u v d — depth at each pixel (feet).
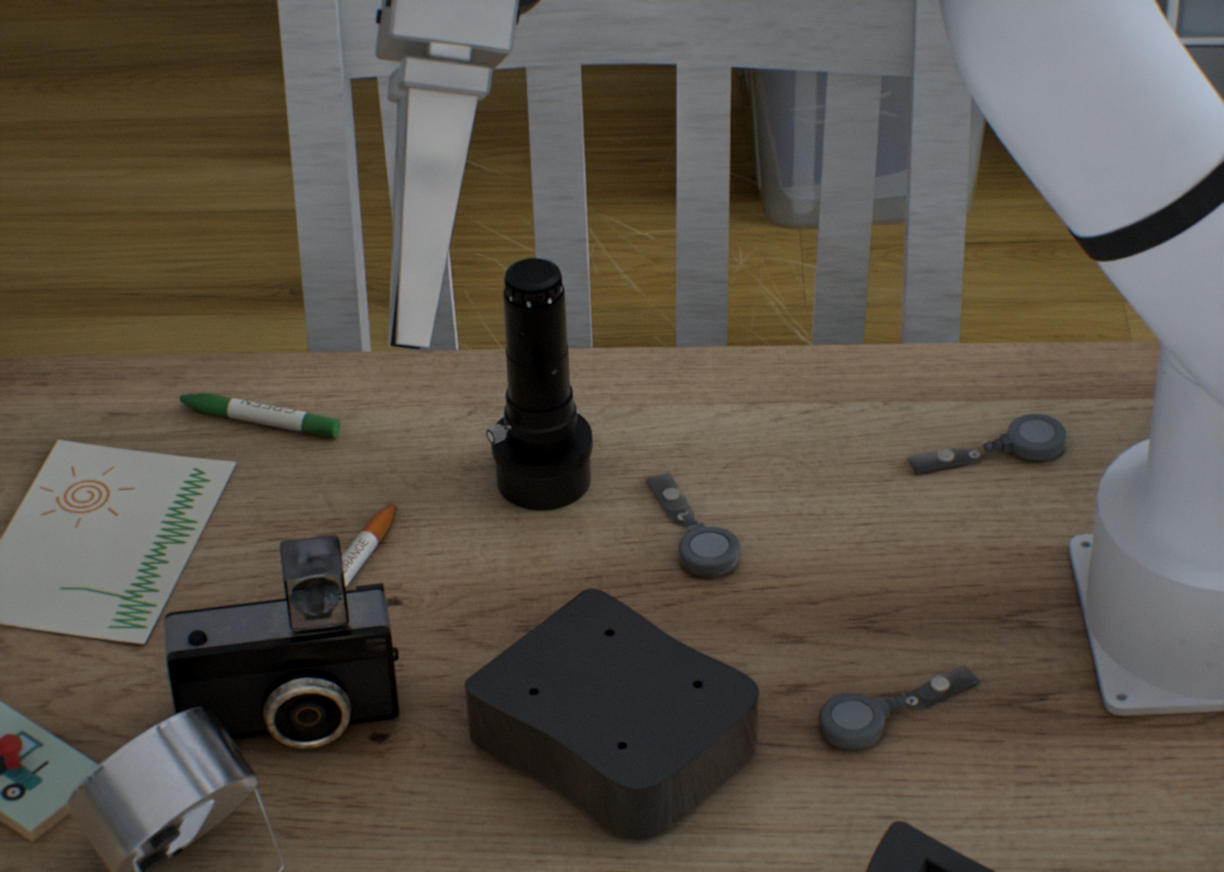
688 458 5.026
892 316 9.484
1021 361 5.216
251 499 4.974
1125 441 5.025
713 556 4.766
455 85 3.531
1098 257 3.688
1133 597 4.444
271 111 10.616
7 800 4.377
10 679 4.630
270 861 4.299
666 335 9.439
